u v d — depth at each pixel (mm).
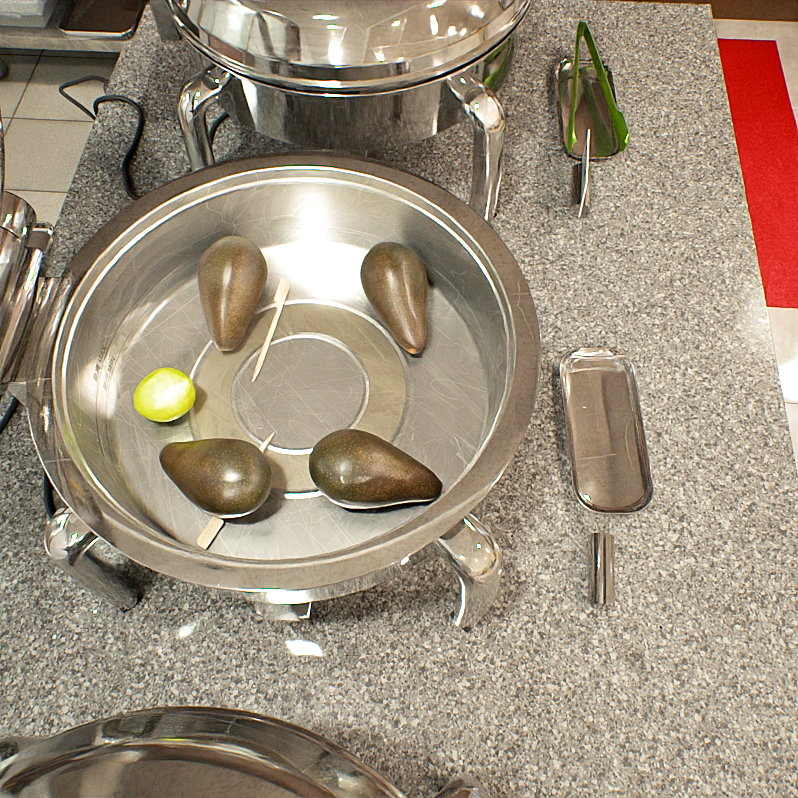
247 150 1016
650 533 756
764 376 839
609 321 877
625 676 692
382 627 716
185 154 1014
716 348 858
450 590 732
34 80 2448
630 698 683
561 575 737
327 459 603
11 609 729
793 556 743
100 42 2255
